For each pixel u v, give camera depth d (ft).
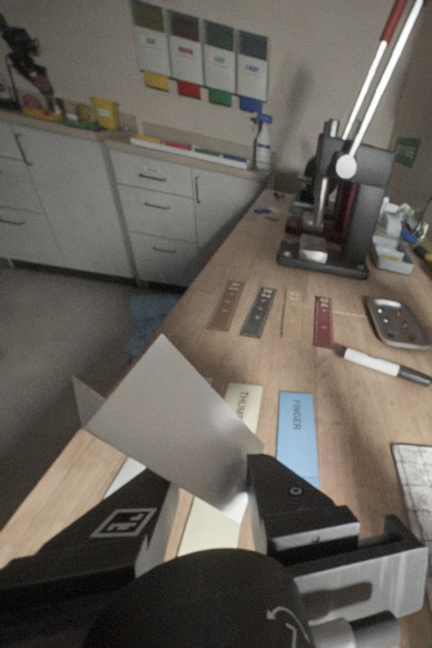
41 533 0.659
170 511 0.447
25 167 5.251
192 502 0.770
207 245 6.218
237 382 1.140
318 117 6.042
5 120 4.770
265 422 1.017
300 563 0.302
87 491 0.742
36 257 6.313
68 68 5.503
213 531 0.718
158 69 5.268
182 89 5.467
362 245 2.158
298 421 1.034
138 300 6.568
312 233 2.772
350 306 1.841
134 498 0.406
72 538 0.326
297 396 1.129
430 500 0.892
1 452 3.546
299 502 0.415
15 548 0.630
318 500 0.423
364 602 0.316
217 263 1.957
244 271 1.941
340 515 0.354
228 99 5.571
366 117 1.539
